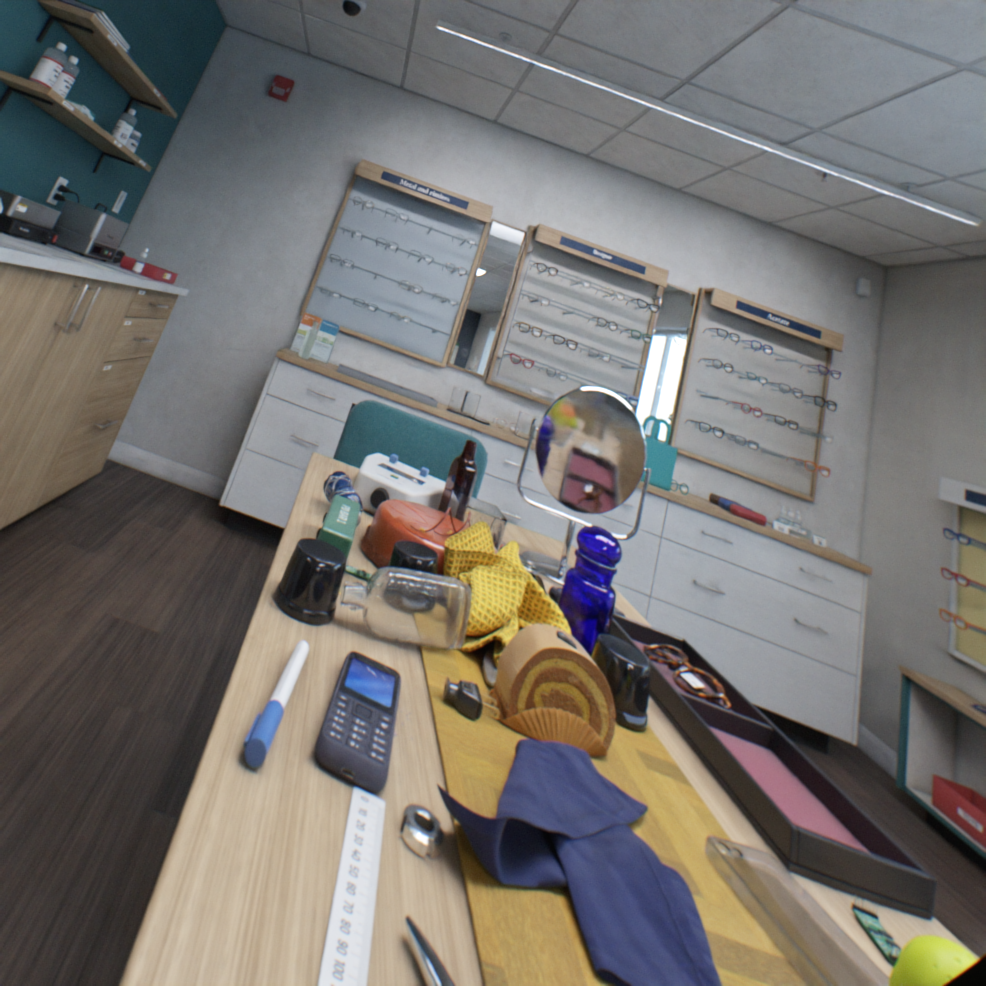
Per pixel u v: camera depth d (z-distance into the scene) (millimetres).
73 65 2187
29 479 1787
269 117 3363
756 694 2510
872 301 3418
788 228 3451
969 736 2377
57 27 2026
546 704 492
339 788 364
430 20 2661
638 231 3393
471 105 3372
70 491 2346
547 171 3436
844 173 2518
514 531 1145
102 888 995
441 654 560
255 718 395
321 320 3068
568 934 323
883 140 2329
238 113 3352
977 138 2130
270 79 3423
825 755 2537
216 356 3007
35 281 1447
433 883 326
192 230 3159
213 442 2902
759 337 3274
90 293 1758
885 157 2435
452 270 3211
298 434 2601
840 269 3451
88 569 1859
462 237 3263
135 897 999
